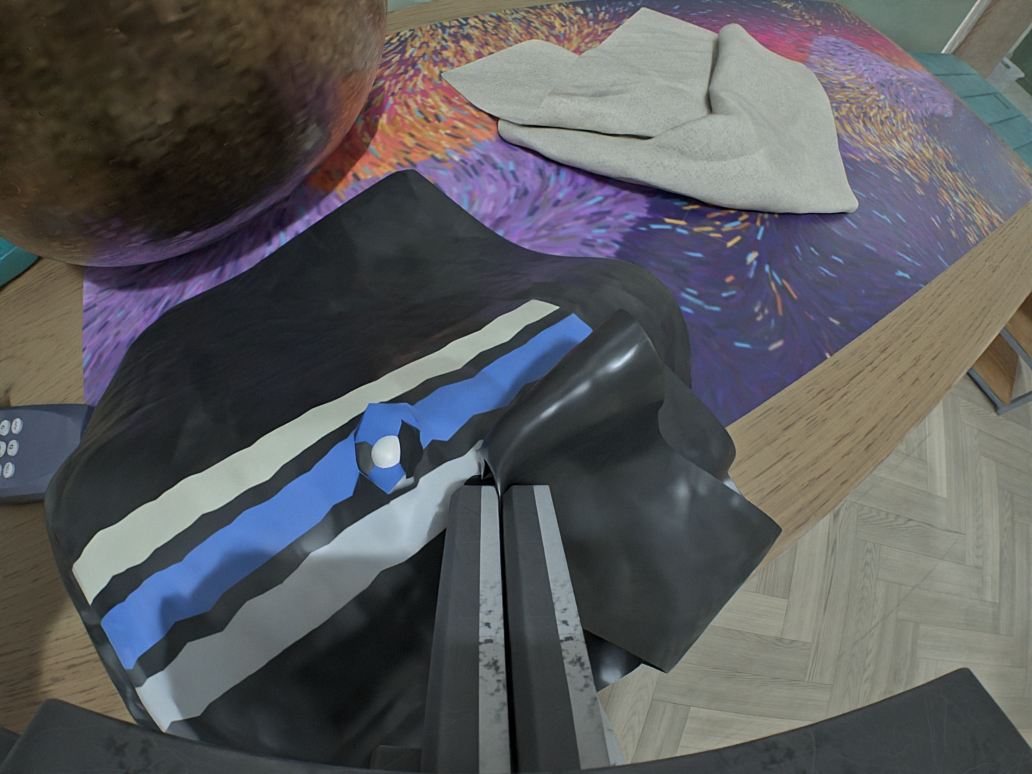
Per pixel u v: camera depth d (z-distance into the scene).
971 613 0.855
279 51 0.128
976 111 0.538
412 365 0.126
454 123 0.264
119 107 0.101
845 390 0.208
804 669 0.822
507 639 0.063
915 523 0.960
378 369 0.126
